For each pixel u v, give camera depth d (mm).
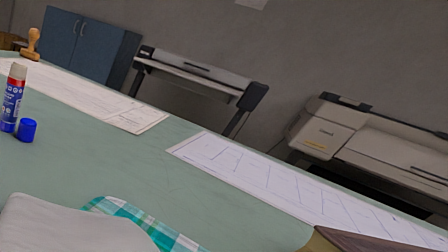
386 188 2065
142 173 342
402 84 1864
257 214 333
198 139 552
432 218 1980
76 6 2973
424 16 1727
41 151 317
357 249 221
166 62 2021
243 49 2284
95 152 357
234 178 416
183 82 1993
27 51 780
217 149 528
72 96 568
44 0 3163
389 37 1832
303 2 2005
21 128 319
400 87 1873
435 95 1800
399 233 411
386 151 1617
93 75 2654
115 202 261
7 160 279
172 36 2547
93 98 603
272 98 2278
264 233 297
